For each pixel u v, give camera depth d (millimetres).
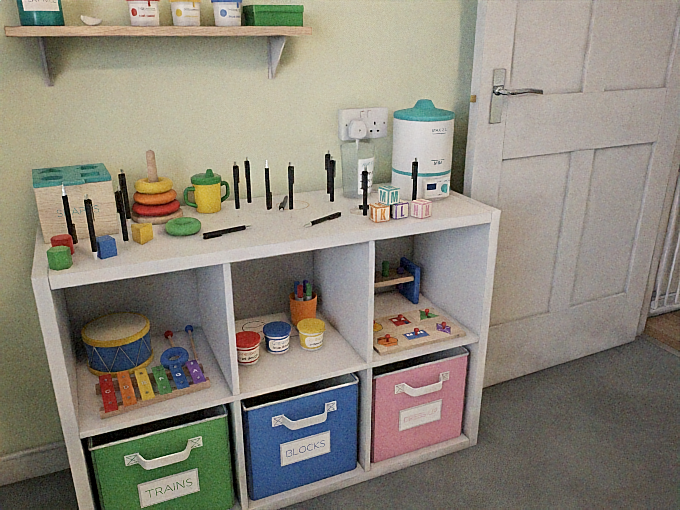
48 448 1638
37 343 1544
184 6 1323
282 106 1599
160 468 1379
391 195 1404
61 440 1662
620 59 1844
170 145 1513
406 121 1529
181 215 1451
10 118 1348
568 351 2197
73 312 1529
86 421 1283
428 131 1519
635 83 1908
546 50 1705
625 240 2150
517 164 1800
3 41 1294
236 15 1366
